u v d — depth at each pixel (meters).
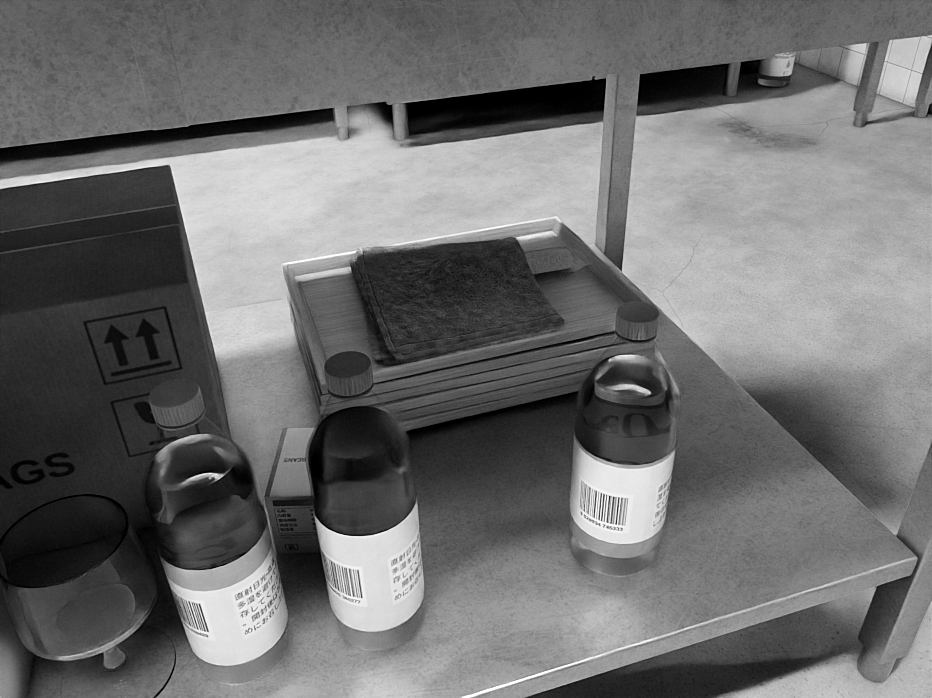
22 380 0.684
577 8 0.385
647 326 0.620
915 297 1.528
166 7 0.332
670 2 0.398
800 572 0.742
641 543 0.715
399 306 0.969
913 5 0.443
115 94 0.343
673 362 1.024
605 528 0.706
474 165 2.148
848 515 0.799
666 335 1.076
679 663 0.894
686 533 0.785
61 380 0.696
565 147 2.242
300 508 0.744
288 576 0.754
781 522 0.794
